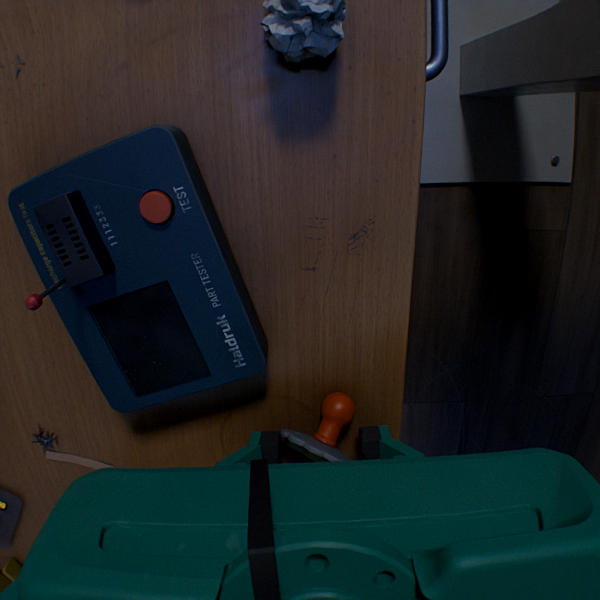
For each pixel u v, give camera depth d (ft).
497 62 2.197
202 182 0.586
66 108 0.561
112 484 0.534
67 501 0.491
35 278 0.646
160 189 0.538
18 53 0.527
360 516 0.458
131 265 0.571
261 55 0.551
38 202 0.536
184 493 0.514
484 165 2.986
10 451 0.766
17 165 0.583
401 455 0.618
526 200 3.127
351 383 0.733
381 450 0.672
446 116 2.862
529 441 3.934
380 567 0.364
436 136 2.907
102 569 0.377
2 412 0.733
